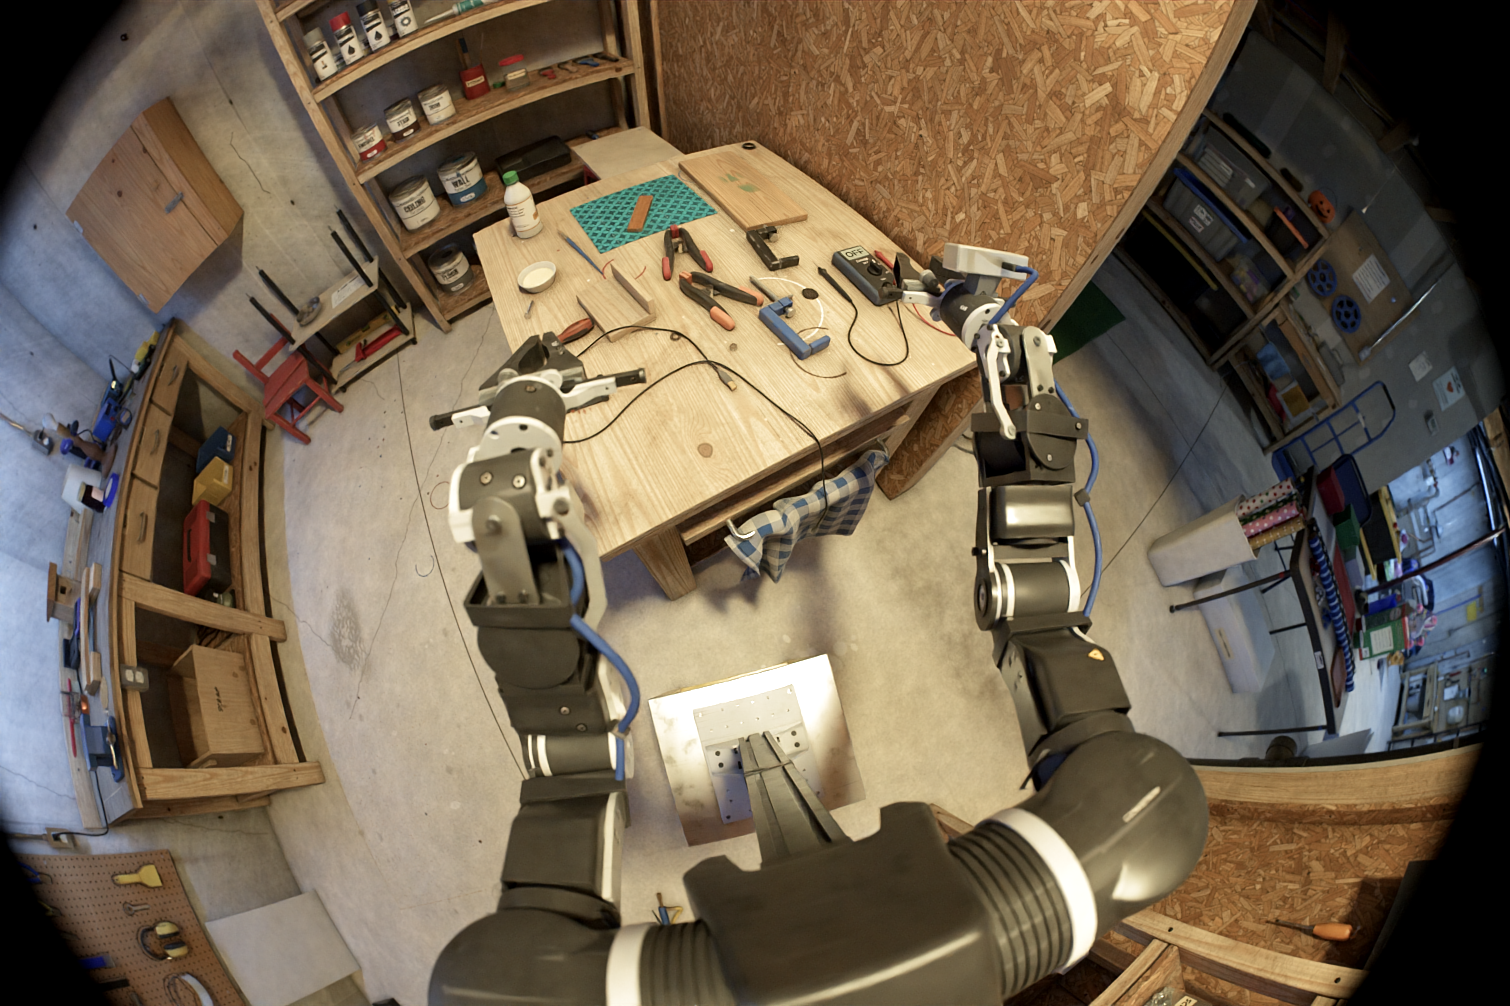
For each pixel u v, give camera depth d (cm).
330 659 123.6
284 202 93.4
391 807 106.3
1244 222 106.0
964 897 10.9
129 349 67.7
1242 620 108.2
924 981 8.2
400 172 121.0
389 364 170.8
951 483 149.4
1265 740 99.3
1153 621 128.9
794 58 68.4
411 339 170.3
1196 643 123.8
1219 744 105.0
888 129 64.6
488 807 110.2
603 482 61.8
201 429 130.8
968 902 10.5
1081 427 29.2
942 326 73.2
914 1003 7.8
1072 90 30.9
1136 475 152.2
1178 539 120.6
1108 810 12.9
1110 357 176.8
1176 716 113.6
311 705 116.3
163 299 63.8
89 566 41.5
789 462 65.8
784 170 91.9
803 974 9.4
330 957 66.3
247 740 83.5
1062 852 12.0
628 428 64.8
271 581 132.7
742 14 67.6
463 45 83.5
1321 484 71.8
